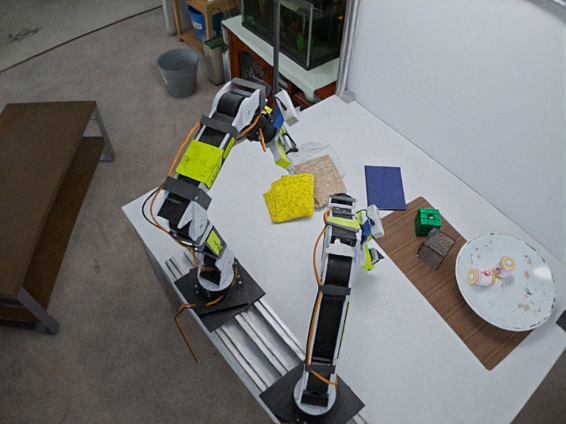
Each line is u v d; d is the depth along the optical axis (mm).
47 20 3762
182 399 1727
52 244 1997
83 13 3823
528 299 1173
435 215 1307
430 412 999
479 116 1297
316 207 1399
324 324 884
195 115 2863
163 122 2813
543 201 1245
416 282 1233
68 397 1688
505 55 1115
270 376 1054
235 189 1436
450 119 1401
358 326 1147
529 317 1120
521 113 1166
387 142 1604
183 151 2647
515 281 1219
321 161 1424
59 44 3456
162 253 1271
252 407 1722
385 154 1563
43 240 2009
